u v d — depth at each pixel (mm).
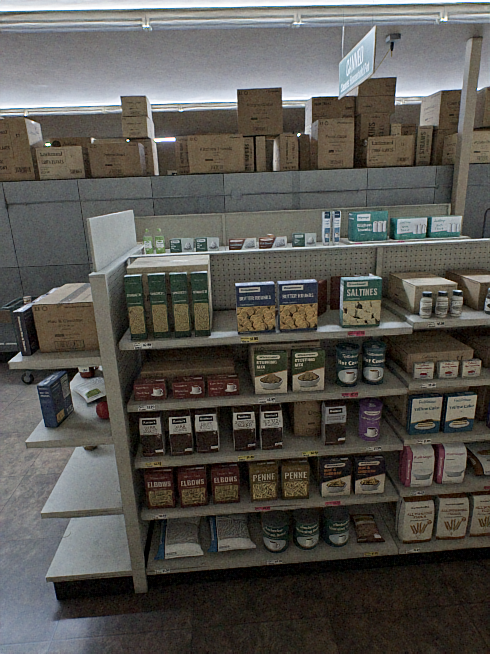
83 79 5259
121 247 2112
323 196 4800
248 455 1942
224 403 1861
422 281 1948
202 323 1773
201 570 2066
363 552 2096
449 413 1977
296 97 6770
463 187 4711
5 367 4989
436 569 2150
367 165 4766
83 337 1782
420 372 1911
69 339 1776
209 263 2000
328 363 2190
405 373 1990
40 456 3230
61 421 1950
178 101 6717
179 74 5208
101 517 2391
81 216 4702
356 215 4201
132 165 4637
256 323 1791
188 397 1873
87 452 2364
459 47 4603
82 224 4727
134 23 3396
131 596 2070
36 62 4538
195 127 9418
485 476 2136
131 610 2000
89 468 2224
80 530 2303
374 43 2665
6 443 3422
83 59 4501
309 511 2153
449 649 1778
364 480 2051
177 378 1891
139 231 4528
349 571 2158
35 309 1734
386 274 2190
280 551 2101
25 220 4677
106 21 3418
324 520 2129
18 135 4572
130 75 5167
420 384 1891
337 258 2150
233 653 1796
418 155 5294
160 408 1849
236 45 4260
